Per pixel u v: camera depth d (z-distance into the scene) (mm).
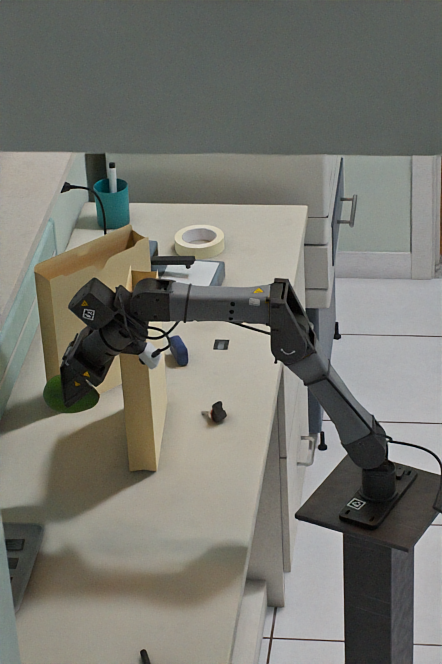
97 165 4639
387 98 1074
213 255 4165
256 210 4354
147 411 3391
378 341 5315
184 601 3128
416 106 1075
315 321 4658
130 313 3176
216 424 3585
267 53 1069
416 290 5556
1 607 1467
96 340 3215
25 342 3758
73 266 3592
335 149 1095
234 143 1101
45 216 2808
